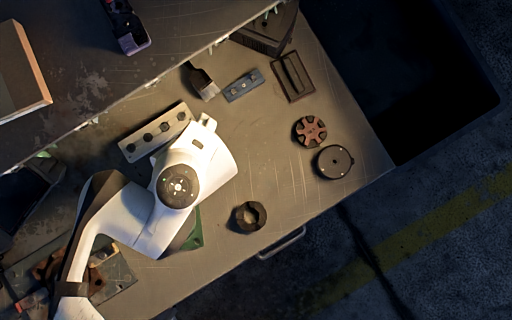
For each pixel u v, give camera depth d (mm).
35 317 1947
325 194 1954
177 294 1954
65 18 1349
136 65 1345
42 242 1962
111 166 1964
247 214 1956
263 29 1794
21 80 1295
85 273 1914
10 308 1960
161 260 1957
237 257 1954
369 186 2851
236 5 1345
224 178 1758
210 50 1628
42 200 1945
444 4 2441
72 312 1403
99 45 1347
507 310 2833
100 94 1345
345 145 1956
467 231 2842
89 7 1349
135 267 1957
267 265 2850
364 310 2841
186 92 1965
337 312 2842
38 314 1947
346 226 2849
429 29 2676
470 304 2836
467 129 2431
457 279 2838
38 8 1350
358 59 2827
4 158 1345
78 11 1349
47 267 1933
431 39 2714
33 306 1947
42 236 1963
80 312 1404
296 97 1939
